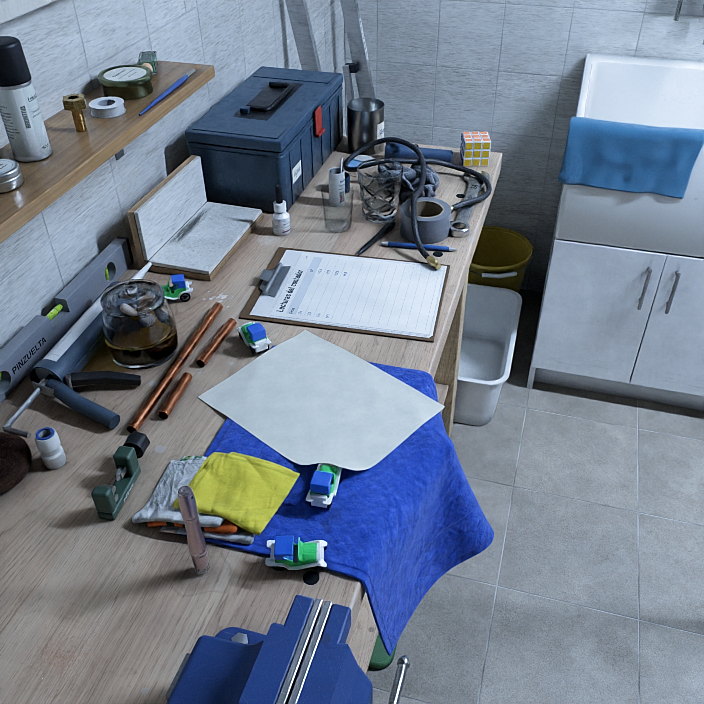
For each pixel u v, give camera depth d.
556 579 1.853
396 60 2.455
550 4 2.227
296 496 0.921
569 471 2.129
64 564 0.852
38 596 0.820
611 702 1.614
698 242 1.934
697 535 1.953
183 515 0.772
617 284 2.071
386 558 0.887
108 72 1.202
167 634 0.783
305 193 1.565
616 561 1.893
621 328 2.153
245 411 1.040
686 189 1.860
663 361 2.181
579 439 2.228
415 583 1.025
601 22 2.219
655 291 2.052
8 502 0.924
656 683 1.646
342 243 1.404
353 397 1.060
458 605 1.799
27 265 1.143
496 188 2.631
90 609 0.807
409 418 1.025
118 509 0.904
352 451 0.978
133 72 1.202
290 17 1.904
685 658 1.690
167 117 1.465
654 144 1.808
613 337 2.178
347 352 1.138
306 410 1.040
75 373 1.071
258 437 1.000
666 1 2.140
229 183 1.482
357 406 1.046
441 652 1.705
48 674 0.751
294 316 1.216
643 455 2.175
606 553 1.911
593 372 2.274
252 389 1.075
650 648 1.709
